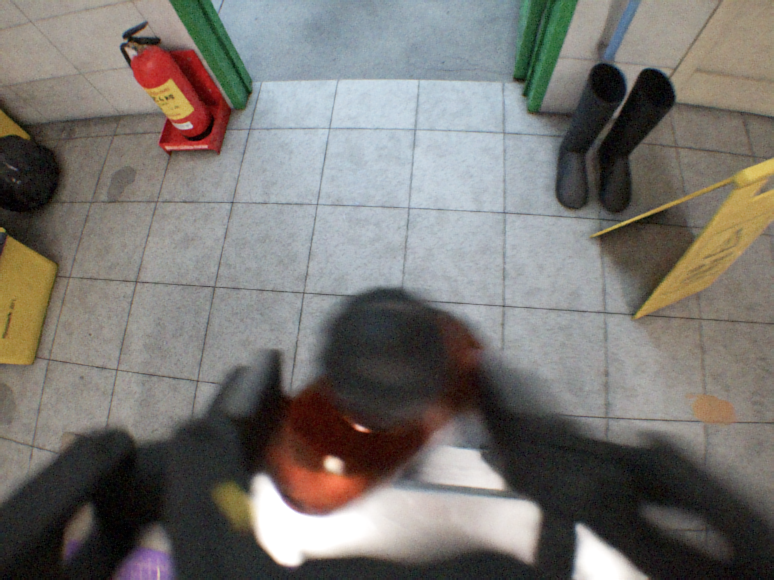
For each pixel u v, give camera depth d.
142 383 1.244
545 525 0.052
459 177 1.324
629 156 1.290
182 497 0.055
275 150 1.419
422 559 0.054
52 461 0.065
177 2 1.028
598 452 0.082
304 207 1.348
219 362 1.238
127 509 0.071
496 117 1.372
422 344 0.092
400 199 1.322
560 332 1.166
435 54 1.467
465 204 1.297
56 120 1.579
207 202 1.391
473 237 1.266
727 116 1.299
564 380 1.131
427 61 1.461
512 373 0.107
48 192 1.428
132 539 0.073
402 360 0.089
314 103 1.457
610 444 0.084
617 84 1.017
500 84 1.407
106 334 1.300
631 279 1.185
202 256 1.338
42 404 1.258
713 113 1.306
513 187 1.297
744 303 1.130
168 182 1.431
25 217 1.470
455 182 1.320
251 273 1.304
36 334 1.302
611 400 1.103
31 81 1.334
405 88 1.437
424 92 1.425
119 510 0.071
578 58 1.115
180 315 1.291
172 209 1.399
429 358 0.091
